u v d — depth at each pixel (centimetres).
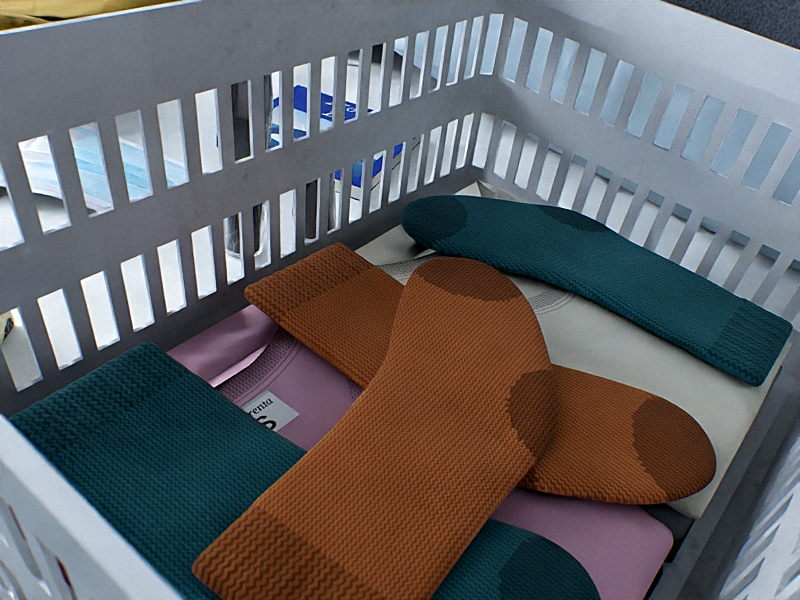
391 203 58.7
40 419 33.9
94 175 60.7
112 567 13.6
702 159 54.0
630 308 48.4
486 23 58.8
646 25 53.2
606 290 49.1
